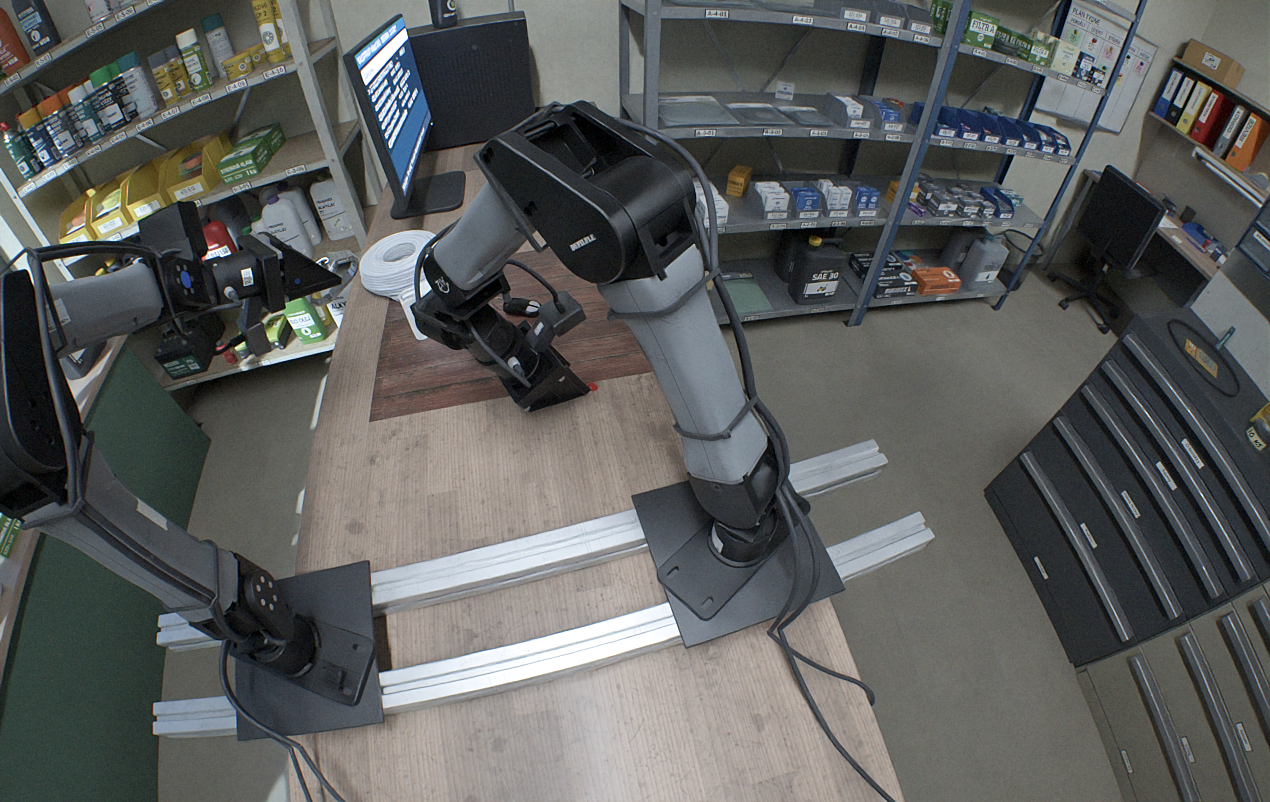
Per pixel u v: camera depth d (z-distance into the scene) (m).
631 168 0.295
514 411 0.713
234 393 1.925
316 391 1.933
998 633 1.360
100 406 1.124
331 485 0.629
